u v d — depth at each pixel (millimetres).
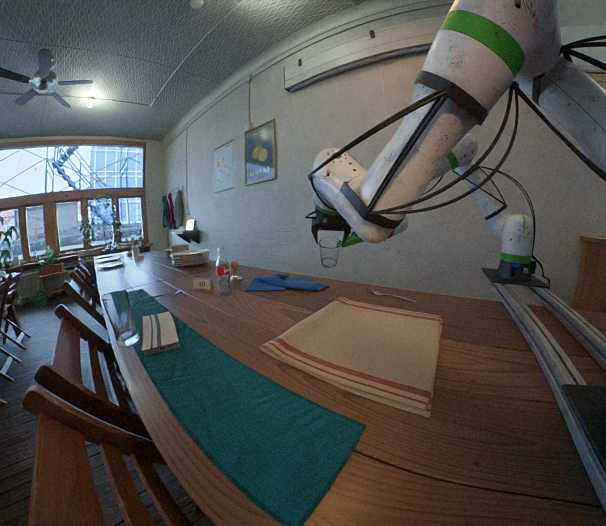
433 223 1433
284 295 738
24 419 448
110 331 439
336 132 1775
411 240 1564
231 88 2546
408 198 307
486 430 158
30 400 123
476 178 734
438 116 207
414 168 271
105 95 1931
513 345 300
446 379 273
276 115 2150
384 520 97
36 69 775
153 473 227
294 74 1790
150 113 2898
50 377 192
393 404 246
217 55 1887
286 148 2152
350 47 1377
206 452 181
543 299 423
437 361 322
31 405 122
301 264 2294
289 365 361
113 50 1206
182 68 1982
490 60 119
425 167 266
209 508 113
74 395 223
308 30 1585
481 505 75
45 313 1888
